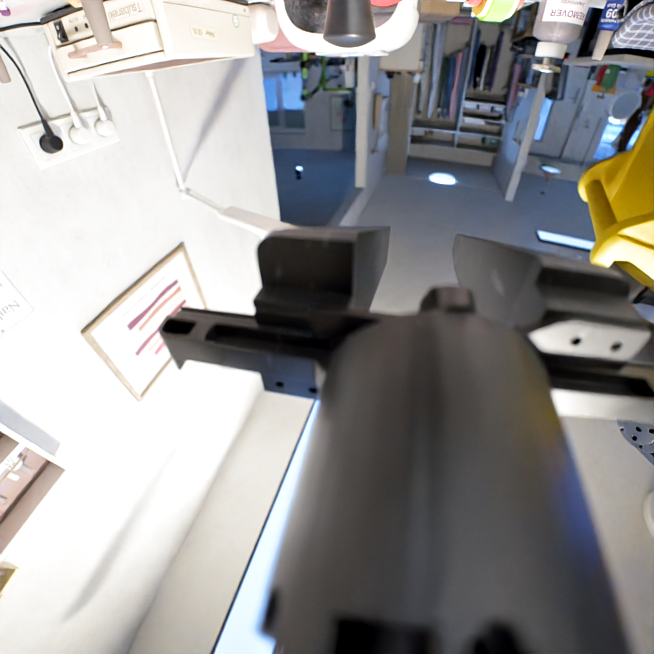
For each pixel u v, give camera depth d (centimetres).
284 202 406.9
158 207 84.3
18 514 53.0
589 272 6.9
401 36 37.7
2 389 51.3
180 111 81.5
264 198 144.6
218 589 112.7
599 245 64.6
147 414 96.1
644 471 140.0
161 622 102.1
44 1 27.7
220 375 139.2
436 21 189.8
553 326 6.7
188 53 34.9
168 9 29.8
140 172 74.7
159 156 79.3
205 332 9.0
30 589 58.5
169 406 107.0
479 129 514.7
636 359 26.2
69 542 69.3
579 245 211.6
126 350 82.8
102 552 80.9
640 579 105.3
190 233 101.0
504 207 400.3
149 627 100.4
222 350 8.6
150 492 101.4
